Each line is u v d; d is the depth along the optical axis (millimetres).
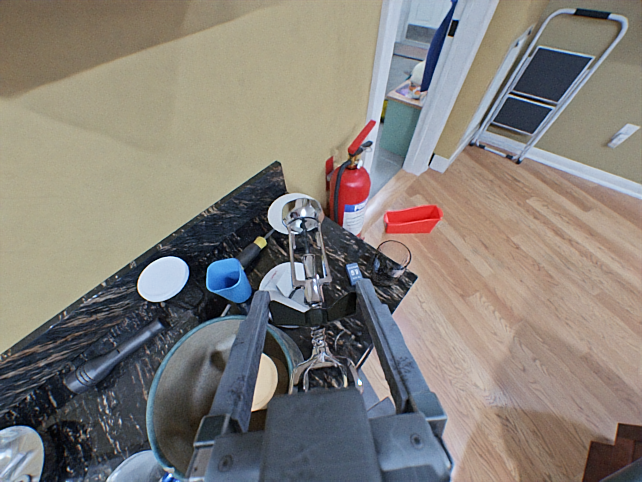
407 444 77
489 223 1681
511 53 1442
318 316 170
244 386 112
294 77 498
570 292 1378
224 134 449
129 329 473
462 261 1525
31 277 340
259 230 597
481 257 1534
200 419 364
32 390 416
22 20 221
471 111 1566
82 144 304
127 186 372
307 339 447
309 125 618
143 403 401
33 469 349
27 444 366
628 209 1692
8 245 302
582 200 1758
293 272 185
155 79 324
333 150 775
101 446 371
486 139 2188
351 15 521
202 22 328
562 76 1577
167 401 308
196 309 490
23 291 342
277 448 62
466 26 1186
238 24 364
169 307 495
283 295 456
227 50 372
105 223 377
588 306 1328
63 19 239
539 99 1780
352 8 512
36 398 412
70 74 263
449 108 1538
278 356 416
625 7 1292
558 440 1019
